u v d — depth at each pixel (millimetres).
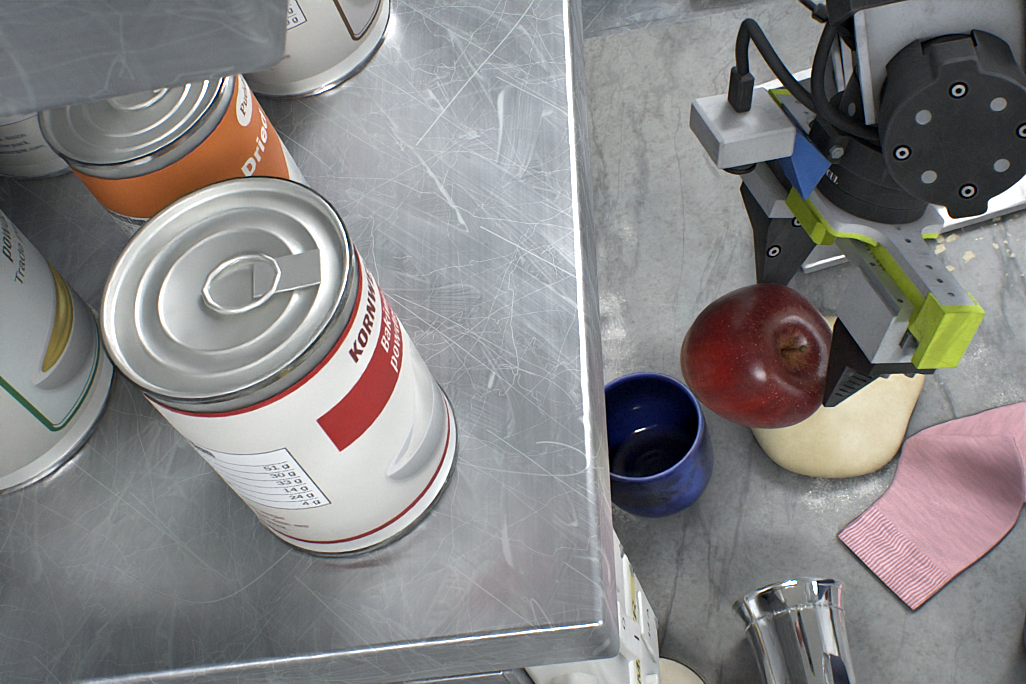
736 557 1061
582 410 596
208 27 284
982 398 1078
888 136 616
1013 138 612
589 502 574
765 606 968
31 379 609
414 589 573
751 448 1101
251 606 586
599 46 1339
